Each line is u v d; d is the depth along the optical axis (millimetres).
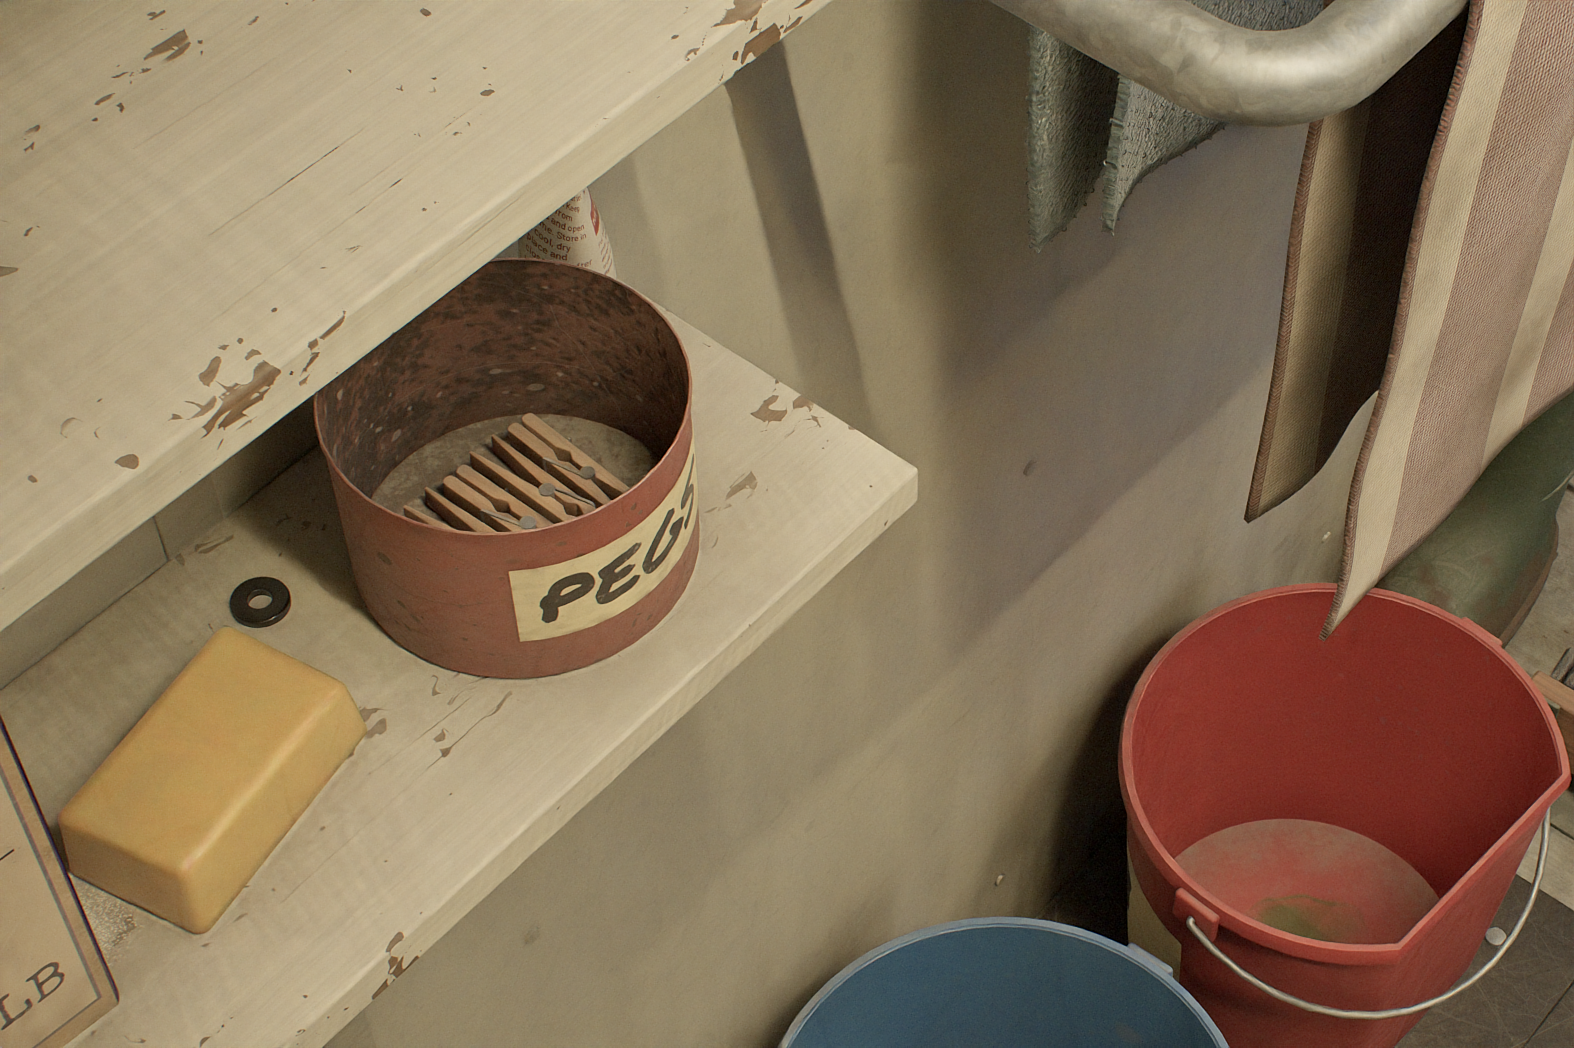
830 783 1650
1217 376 1816
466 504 1030
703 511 1047
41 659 992
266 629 1004
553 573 950
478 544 933
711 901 1599
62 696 982
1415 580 2215
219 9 793
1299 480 1267
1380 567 1274
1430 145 1173
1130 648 1965
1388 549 1267
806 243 1283
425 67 783
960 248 1414
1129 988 1804
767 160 1217
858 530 1050
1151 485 1824
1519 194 1123
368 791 964
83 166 753
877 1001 1810
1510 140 1078
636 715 989
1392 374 1119
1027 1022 1874
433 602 964
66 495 683
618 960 1538
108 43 782
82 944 873
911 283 1391
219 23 790
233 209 745
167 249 735
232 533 1030
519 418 1067
